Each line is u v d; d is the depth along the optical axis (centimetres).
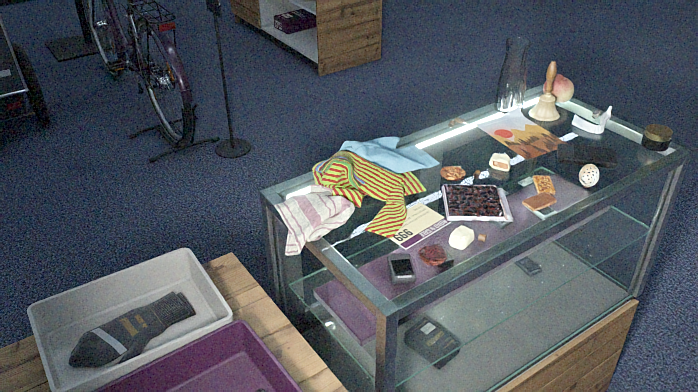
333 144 355.3
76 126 375.5
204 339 124.1
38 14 538.9
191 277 150.3
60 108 394.9
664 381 220.1
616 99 397.5
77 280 265.4
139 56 338.8
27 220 300.0
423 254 126.2
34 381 127.4
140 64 362.2
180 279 149.8
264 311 142.8
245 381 125.9
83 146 356.2
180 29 506.2
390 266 122.6
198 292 146.7
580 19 515.9
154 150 351.9
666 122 372.4
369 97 403.2
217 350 127.6
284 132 367.1
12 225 296.9
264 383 125.5
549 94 172.2
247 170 334.1
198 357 125.2
